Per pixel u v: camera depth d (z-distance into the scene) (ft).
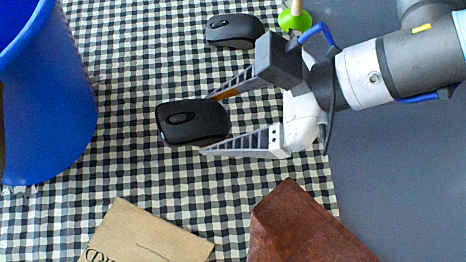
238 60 2.356
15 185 2.041
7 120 1.564
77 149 2.068
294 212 1.975
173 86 2.291
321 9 2.514
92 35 2.456
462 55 1.228
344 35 2.429
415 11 1.361
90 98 2.073
